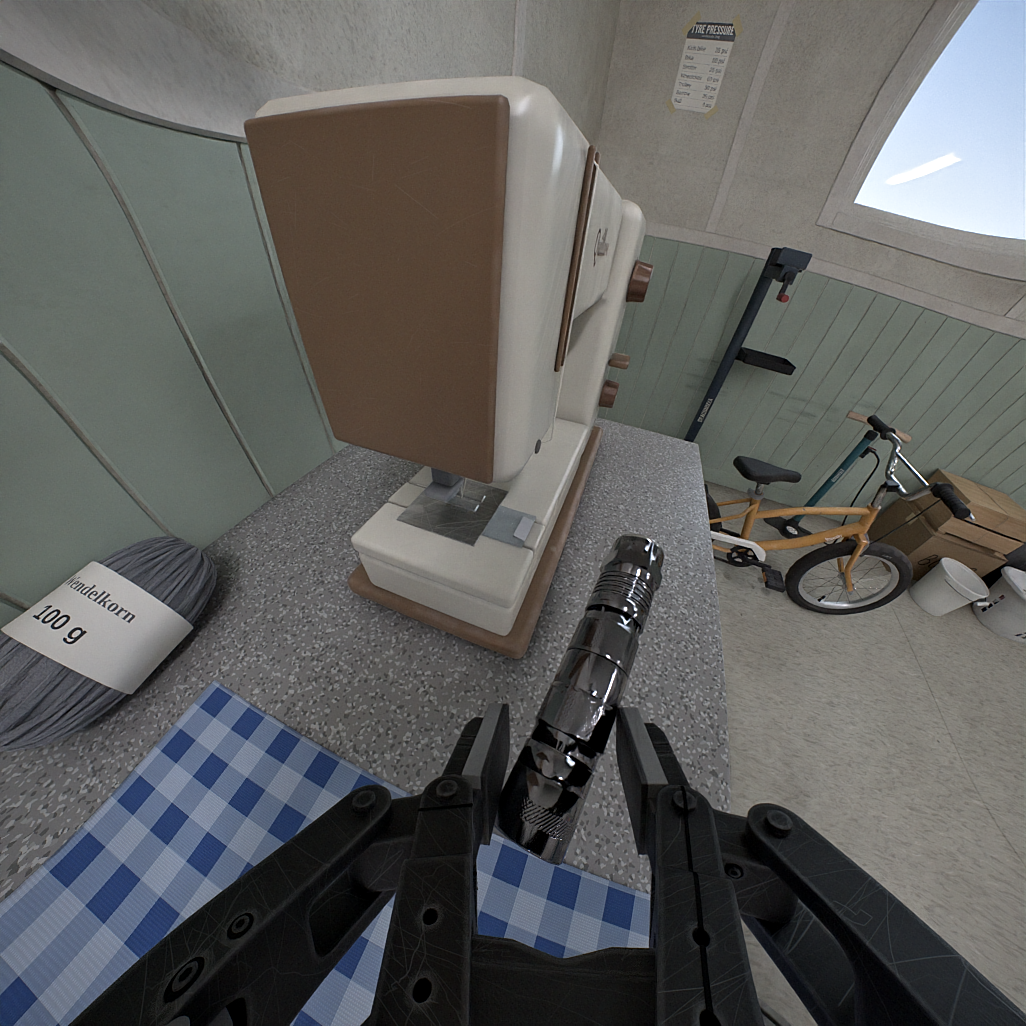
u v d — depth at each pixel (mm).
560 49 557
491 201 74
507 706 110
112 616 165
